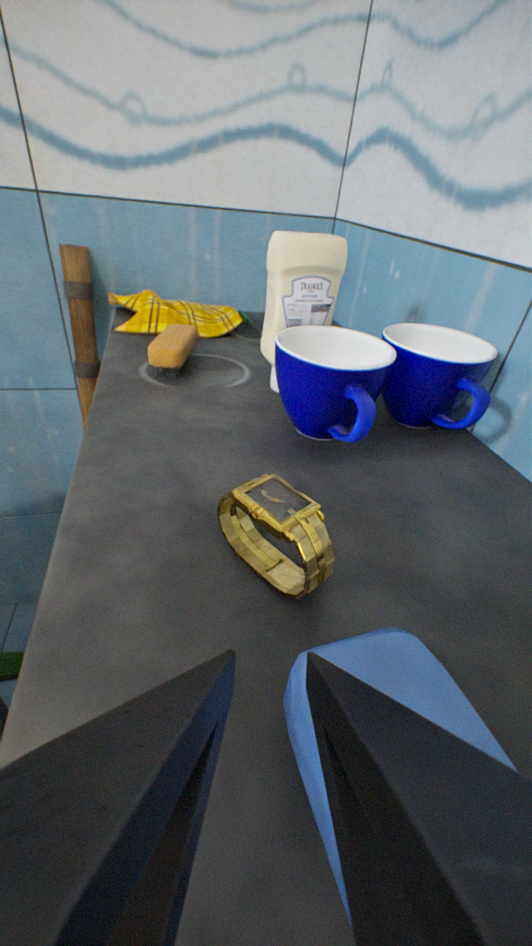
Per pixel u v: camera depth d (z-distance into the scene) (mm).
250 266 675
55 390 729
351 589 222
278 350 311
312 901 125
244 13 504
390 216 505
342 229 636
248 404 395
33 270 614
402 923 58
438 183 418
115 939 56
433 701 125
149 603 204
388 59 493
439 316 426
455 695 128
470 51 369
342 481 304
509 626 212
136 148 556
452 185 398
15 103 508
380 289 537
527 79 315
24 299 635
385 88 502
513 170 331
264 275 688
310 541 192
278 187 618
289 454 328
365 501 287
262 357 505
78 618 194
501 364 353
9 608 1021
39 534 916
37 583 1006
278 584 217
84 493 268
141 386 407
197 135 562
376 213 537
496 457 353
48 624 190
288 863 131
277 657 187
